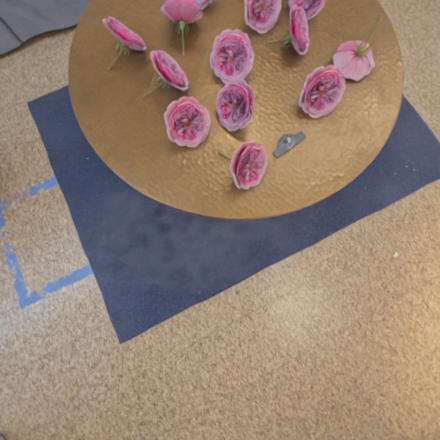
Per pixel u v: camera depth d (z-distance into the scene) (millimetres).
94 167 978
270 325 864
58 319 866
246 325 863
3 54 1095
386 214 948
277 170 518
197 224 932
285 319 868
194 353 844
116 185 963
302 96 512
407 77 1076
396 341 854
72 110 1031
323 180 514
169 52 579
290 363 839
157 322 859
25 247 918
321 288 890
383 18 601
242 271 896
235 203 503
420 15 1146
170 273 894
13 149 1000
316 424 801
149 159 523
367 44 557
